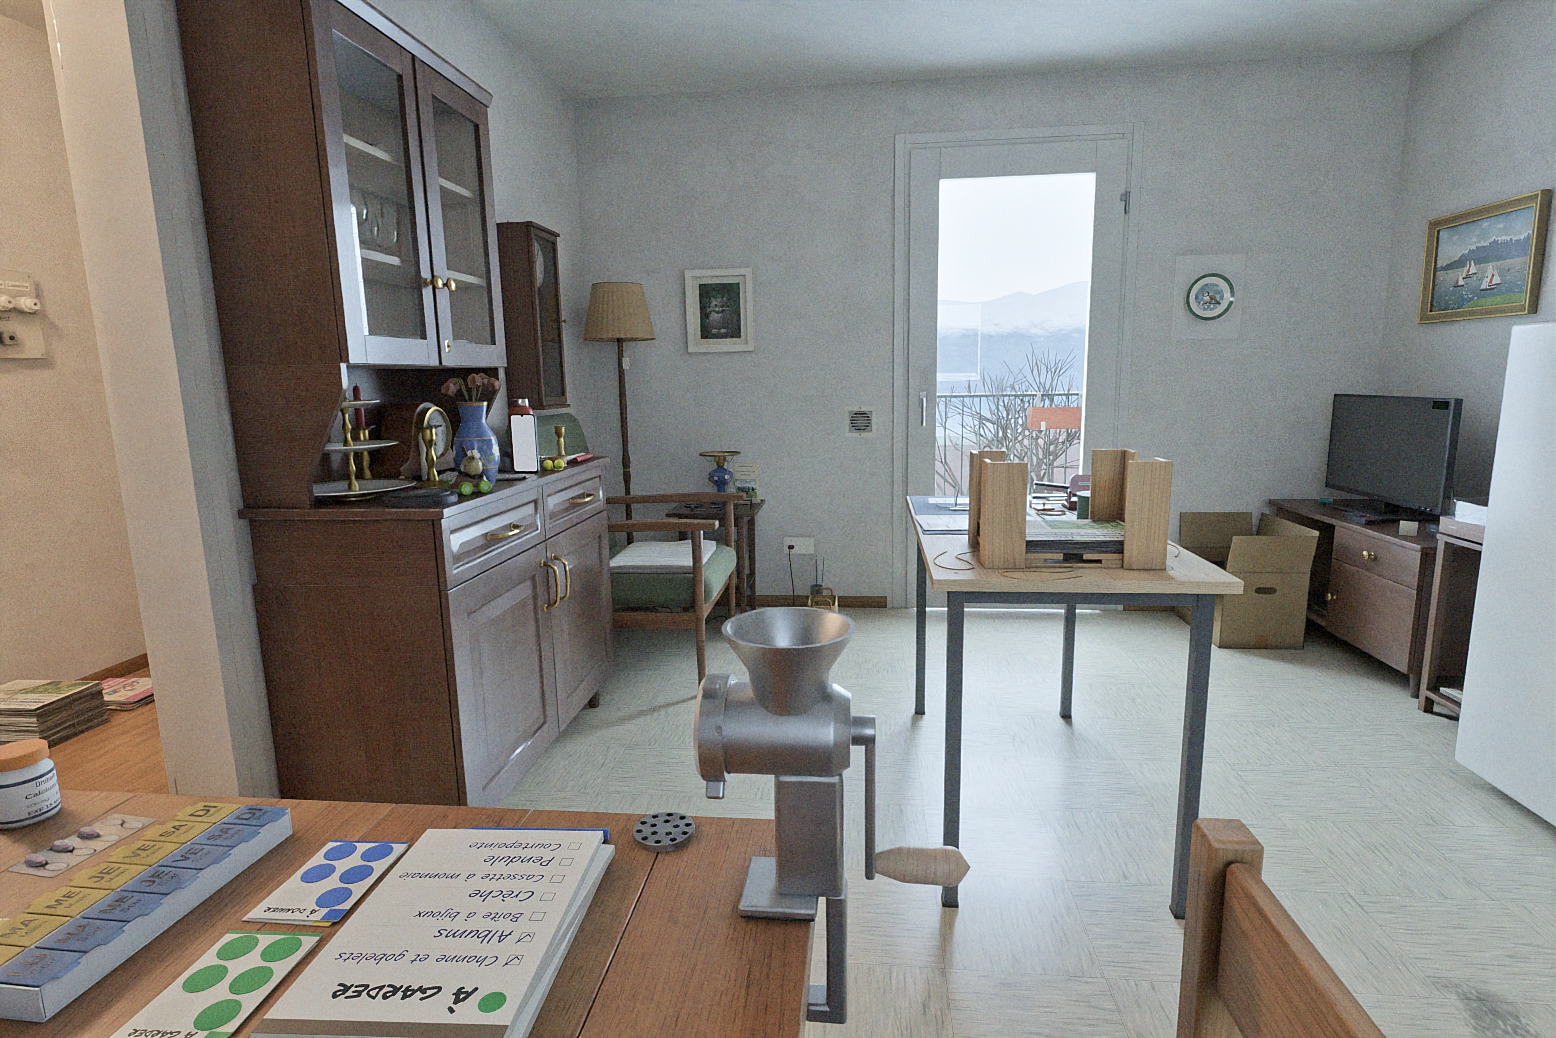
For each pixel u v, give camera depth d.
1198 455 3.678
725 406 3.871
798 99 3.598
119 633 3.196
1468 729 2.176
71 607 3.003
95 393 3.096
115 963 0.544
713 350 3.806
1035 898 1.753
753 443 3.887
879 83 3.551
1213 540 3.690
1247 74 3.393
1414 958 1.555
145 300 1.543
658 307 3.823
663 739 2.559
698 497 3.438
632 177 3.733
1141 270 3.569
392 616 1.730
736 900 0.603
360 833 0.703
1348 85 3.360
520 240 2.906
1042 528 1.762
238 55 1.563
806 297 3.742
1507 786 2.043
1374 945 1.592
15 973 0.505
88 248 1.591
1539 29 2.689
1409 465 2.985
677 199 3.728
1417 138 3.284
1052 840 1.968
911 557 3.873
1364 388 3.555
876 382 3.775
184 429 1.581
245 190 1.608
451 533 1.738
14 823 0.718
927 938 1.635
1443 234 3.117
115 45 1.464
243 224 1.620
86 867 0.661
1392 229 3.435
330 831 0.707
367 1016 0.469
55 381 2.944
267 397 1.679
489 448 1.957
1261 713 2.667
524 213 3.172
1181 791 1.646
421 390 2.394
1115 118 3.475
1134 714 2.678
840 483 3.876
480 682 1.858
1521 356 1.999
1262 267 3.515
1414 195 3.302
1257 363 3.584
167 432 1.586
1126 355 3.626
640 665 3.223
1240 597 3.250
